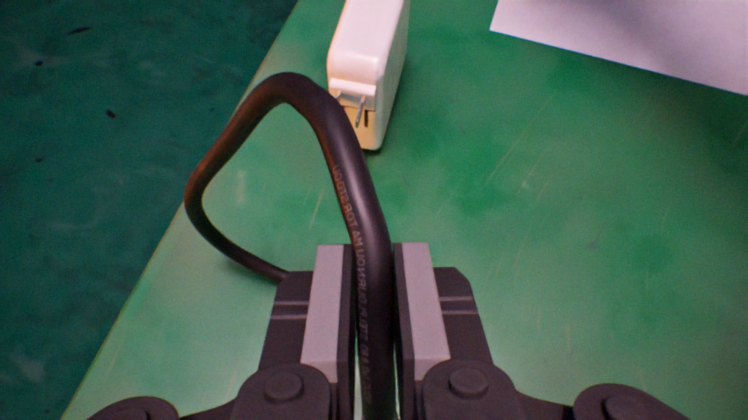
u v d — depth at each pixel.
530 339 0.310
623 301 0.320
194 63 1.396
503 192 0.348
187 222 0.337
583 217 0.342
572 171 0.355
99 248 1.185
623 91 0.382
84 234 1.198
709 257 0.332
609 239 0.336
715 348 0.309
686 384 0.301
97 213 1.220
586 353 0.307
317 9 0.410
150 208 1.226
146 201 1.233
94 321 1.119
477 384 0.075
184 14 1.464
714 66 0.393
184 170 1.268
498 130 0.368
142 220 1.214
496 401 0.075
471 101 0.377
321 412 0.073
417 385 0.085
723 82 0.387
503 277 0.325
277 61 0.389
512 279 0.324
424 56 0.393
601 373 0.303
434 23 0.406
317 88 0.124
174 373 0.299
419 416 0.079
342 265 0.107
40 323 1.116
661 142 0.365
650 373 0.303
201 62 1.398
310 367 0.081
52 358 1.087
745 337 0.312
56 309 1.128
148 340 0.307
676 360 0.306
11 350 1.092
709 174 0.356
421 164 0.356
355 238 0.110
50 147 1.288
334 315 0.093
